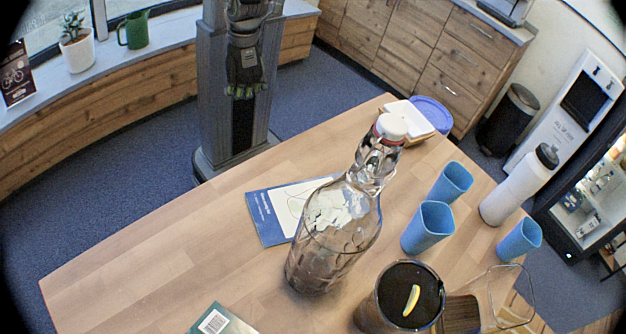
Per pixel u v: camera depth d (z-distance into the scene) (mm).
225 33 737
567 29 1332
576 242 1406
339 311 432
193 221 473
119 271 382
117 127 1343
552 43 1480
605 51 1162
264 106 1099
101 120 1229
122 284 370
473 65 1537
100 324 316
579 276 1454
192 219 475
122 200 1201
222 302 402
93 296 339
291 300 429
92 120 1182
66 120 1047
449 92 1747
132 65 1179
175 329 355
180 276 409
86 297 333
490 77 1490
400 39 1815
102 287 355
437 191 555
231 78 575
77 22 872
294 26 1795
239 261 450
